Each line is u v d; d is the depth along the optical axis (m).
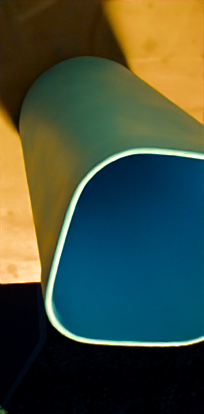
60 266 0.239
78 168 0.195
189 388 1.530
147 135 0.198
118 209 0.280
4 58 0.273
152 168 0.282
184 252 0.253
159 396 1.518
